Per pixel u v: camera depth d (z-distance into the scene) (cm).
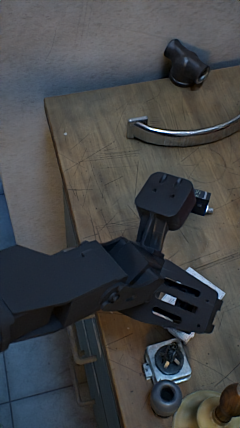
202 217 78.9
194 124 87.5
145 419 65.0
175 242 76.8
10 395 154.1
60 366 158.3
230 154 84.8
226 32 91.9
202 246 76.6
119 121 87.3
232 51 95.8
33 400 153.6
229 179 82.4
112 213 78.7
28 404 153.0
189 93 90.7
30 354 159.7
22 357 159.3
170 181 56.5
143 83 91.5
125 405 65.7
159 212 54.5
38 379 156.4
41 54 86.2
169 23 87.4
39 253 46.0
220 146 85.5
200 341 69.8
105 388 97.6
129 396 66.2
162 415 62.9
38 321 44.4
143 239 55.0
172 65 90.0
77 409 152.8
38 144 103.1
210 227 78.2
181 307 57.1
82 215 78.4
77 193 80.2
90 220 78.0
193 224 78.3
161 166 83.2
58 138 85.1
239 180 82.4
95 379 115.6
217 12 88.1
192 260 75.5
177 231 77.6
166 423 64.9
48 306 42.7
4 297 42.1
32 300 42.6
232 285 73.8
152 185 56.7
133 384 66.9
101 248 48.8
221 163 83.9
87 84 93.6
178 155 84.3
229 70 93.5
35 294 43.0
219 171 83.1
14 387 155.1
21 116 96.1
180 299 55.9
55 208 122.1
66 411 152.4
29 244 132.2
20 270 44.3
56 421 151.1
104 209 79.0
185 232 77.6
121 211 79.0
